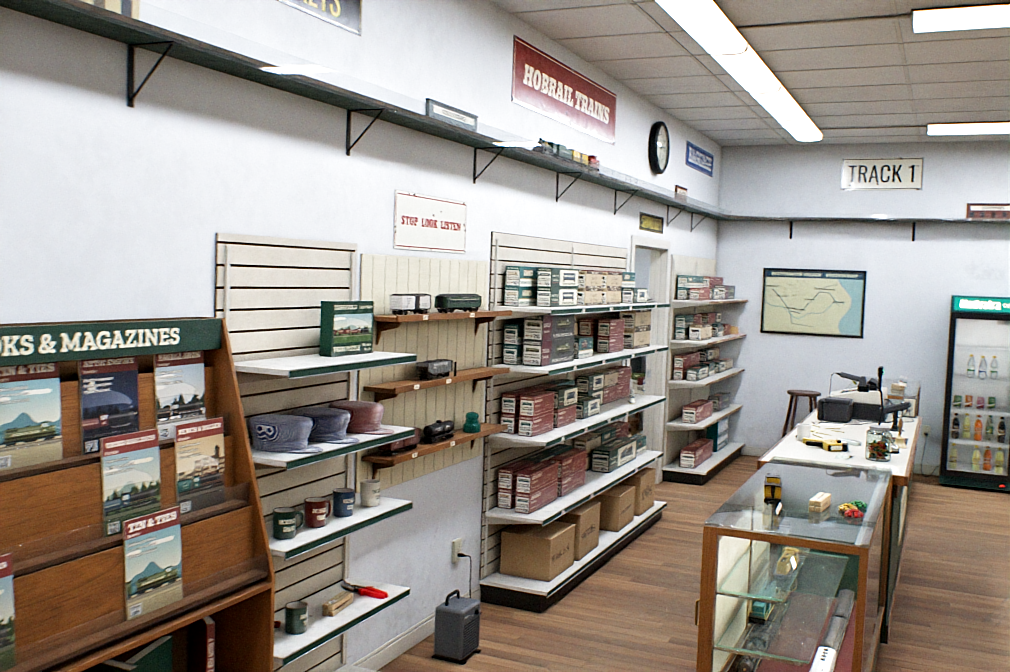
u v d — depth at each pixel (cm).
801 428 546.4
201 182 318.8
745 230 1007.2
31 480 247.4
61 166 268.6
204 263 322.4
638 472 703.7
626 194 731.1
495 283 524.5
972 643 497.6
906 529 658.0
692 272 926.9
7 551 241.2
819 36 551.5
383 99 416.1
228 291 330.1
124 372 283.9
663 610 530.5
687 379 870.8
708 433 959.2
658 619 516.1
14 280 257.3
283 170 357.3
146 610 272.7
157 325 291.1
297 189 365.5
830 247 973.6
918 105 748.6
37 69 259.8
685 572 600.9
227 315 330.4
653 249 823.3
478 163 502.3
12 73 253.0
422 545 472.0
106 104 281.5
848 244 966.5
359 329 382.5
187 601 283.8
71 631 250.1
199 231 319.4
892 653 480.0
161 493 288.4
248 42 335.6
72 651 244.7
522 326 536.6
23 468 251.2
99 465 267.2
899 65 615.2
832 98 733.1
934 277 935.7
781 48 582.9
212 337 313.2
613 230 708.3
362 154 404.0
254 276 343.8
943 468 884.7
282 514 333.1
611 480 624.5
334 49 381.6
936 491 868.3
